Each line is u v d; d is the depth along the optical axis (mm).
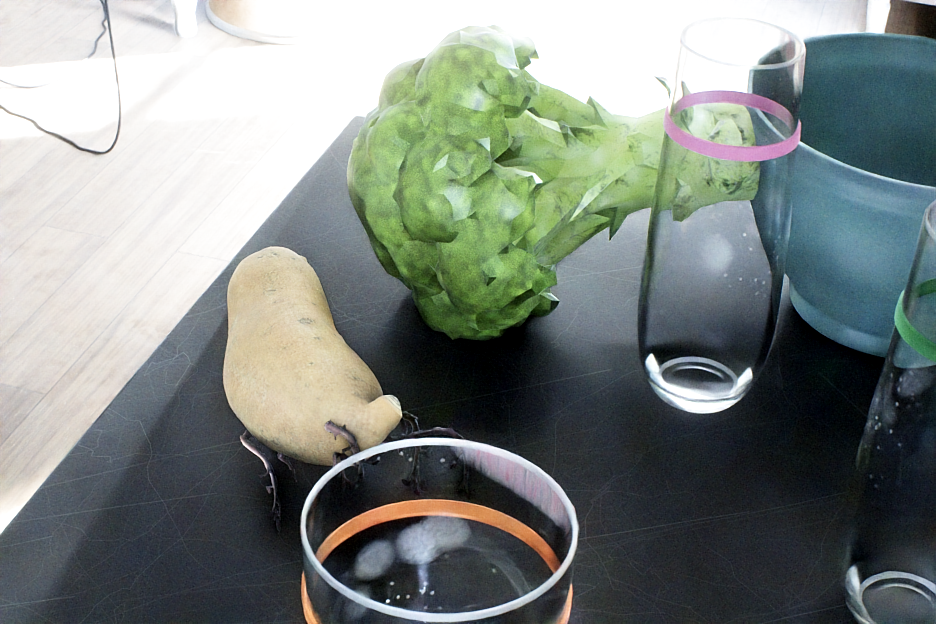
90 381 2302
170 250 2606
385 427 580
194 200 2745
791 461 646
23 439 2188
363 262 780
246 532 615
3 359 2350
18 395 2275
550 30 3351
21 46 3315
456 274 651
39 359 2349
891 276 654
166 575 595
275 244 795
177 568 598
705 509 622
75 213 2713
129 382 698
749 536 608
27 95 3111
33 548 608
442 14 3426
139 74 3183
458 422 672
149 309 2459
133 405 684
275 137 2940
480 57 650
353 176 689
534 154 690
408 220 660
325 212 821
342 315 741
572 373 700
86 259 2586
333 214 820
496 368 704
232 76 3168
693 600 579
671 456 650
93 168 2849
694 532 611
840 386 690
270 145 2913
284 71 3184
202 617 576
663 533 611
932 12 3465
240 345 603
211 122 2996
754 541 606
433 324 706
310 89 3112
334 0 3255
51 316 2446
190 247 2613
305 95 3089
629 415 674
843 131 768
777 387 690
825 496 627
